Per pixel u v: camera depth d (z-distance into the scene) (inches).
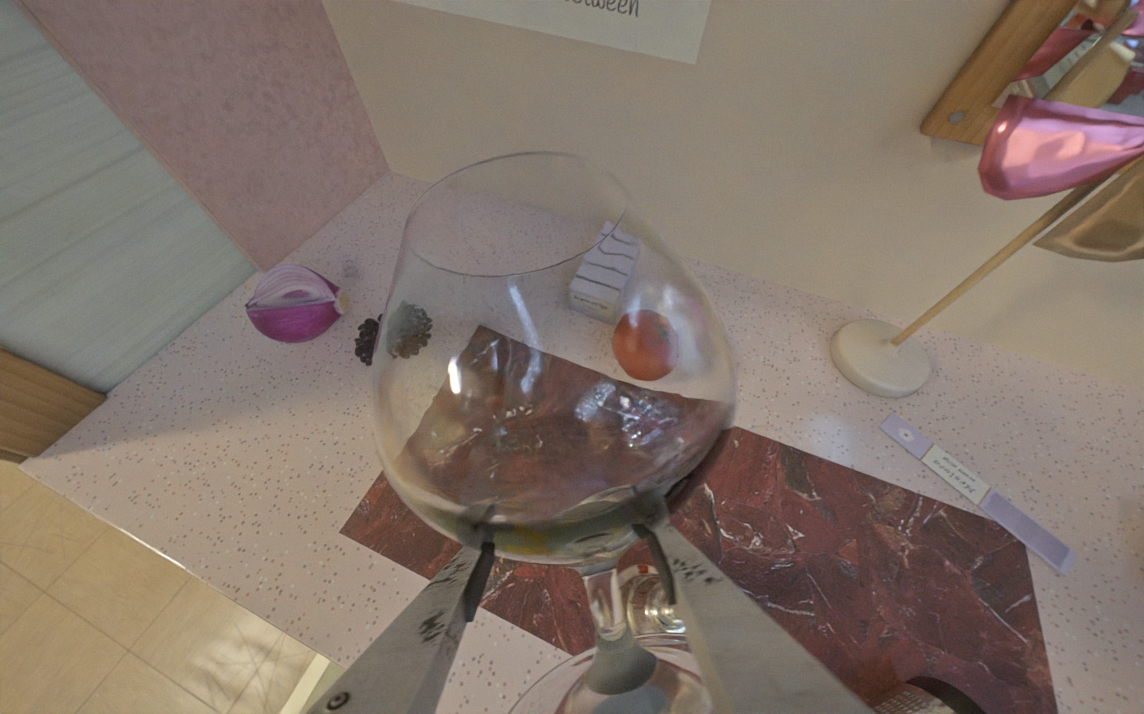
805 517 11.52
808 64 10.89
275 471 12.02
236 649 36.02
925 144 11.25
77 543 40.53
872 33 9.94
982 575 10.78
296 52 14.76
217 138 13.40
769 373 14.31
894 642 9.91
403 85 16.44
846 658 9.71
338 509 11.46
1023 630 10.10
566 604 10.22
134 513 11.29
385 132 18.84
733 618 3.39
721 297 16.30
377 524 11.19
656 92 12.92
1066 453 12.84
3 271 10.60
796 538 11.20
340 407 13.24
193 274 14.69
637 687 4.05
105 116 11.36
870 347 14.05
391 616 10.06
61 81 10.43
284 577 10.49
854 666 9.63
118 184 12.07
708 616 3.44
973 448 12.87
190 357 14.20
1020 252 12.41
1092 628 10.21
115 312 13.00
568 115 14.68
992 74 9.37
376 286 16.27
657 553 4.59
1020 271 12.82
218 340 14.63
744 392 13.86
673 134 13.74
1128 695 9.48
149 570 39.33
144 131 11.70
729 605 3.56
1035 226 9.51
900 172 12.00
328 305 13.42
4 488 43.36
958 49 9.58
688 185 14.97
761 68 11.36
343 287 16.20
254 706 33.90
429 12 13.75
